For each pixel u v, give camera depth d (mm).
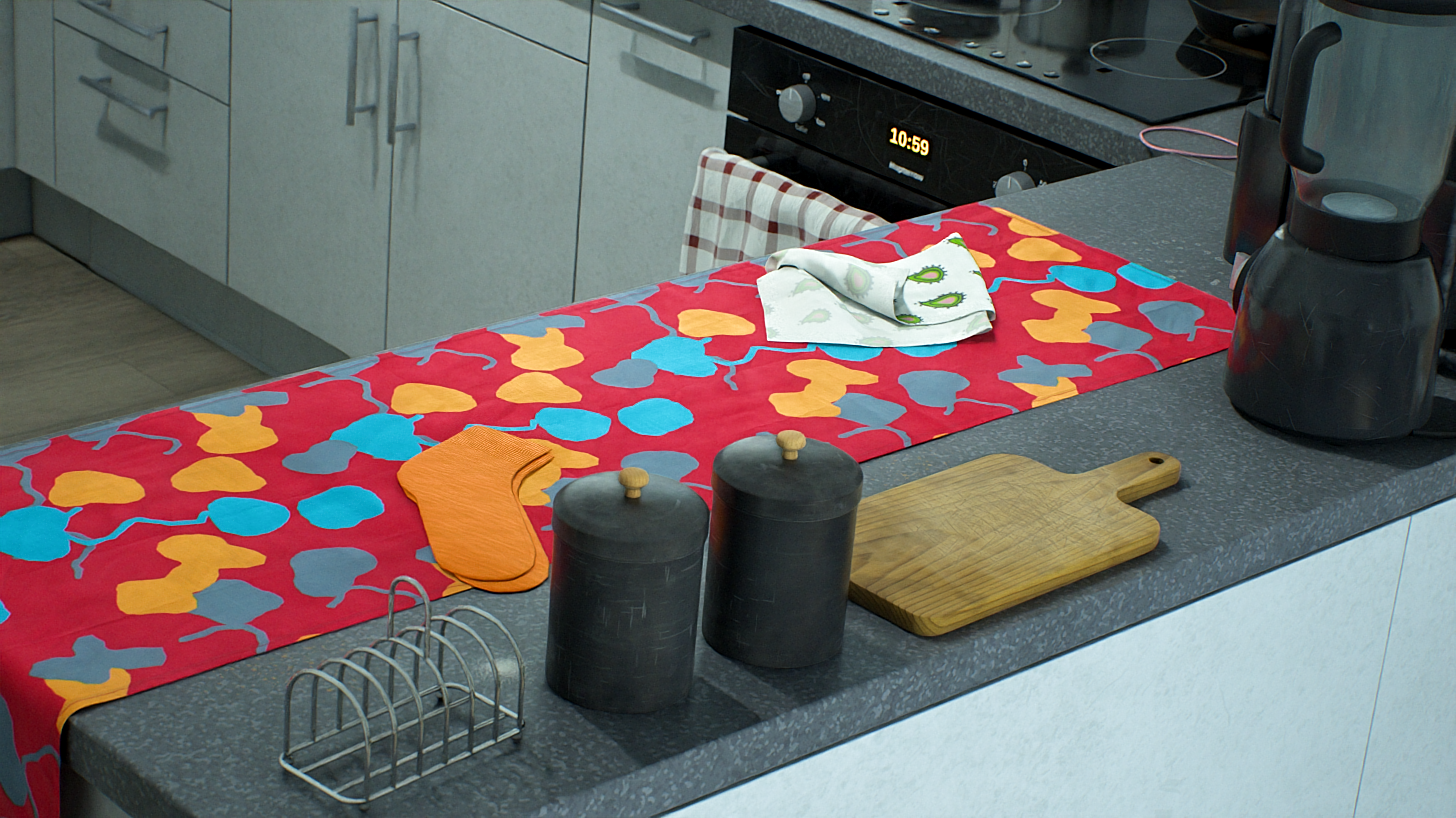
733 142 3516
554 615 1883
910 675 1972
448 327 4103
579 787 1797
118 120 4641
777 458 1937
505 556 2059
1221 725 2266
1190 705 2225
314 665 1908
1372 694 2409
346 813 1749
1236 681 2258
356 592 2003
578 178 3817
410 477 2164
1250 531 2205
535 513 2134
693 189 3495
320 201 4270
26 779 1873
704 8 3565
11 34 4824
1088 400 2409
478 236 4005
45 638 1910
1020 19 3405
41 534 2044
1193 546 2174
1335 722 2384
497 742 1822
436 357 2382
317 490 2142
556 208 3865
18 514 2069
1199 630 2196
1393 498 2321
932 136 3268
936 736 2017
